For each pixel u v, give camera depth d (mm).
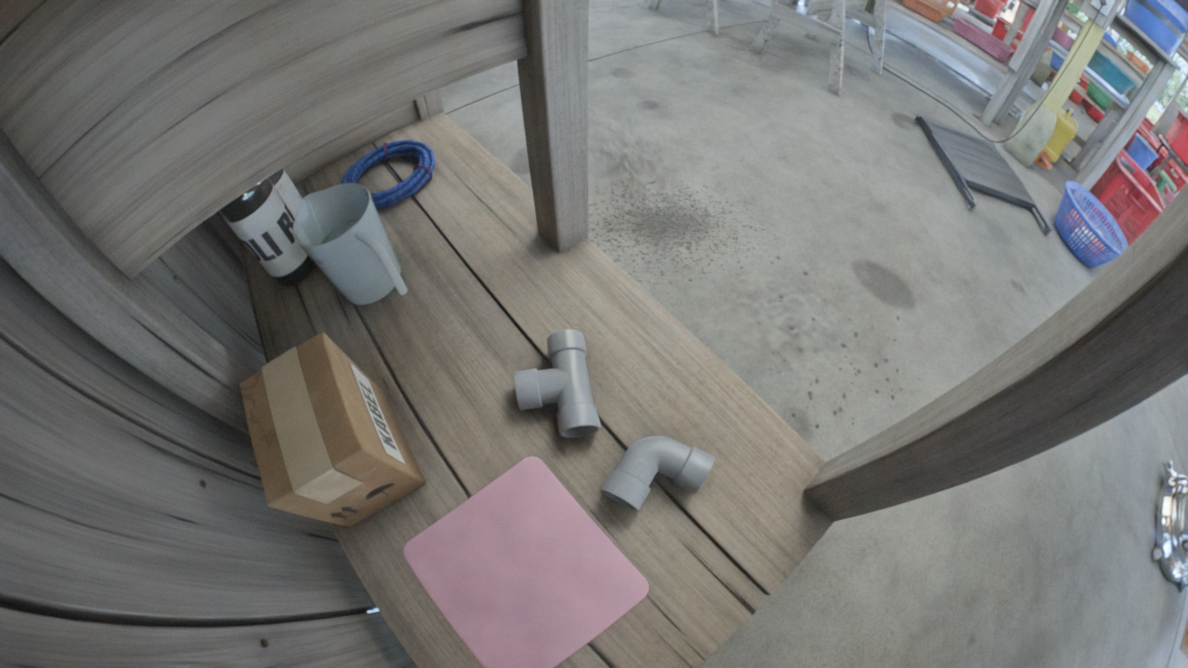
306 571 379
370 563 400
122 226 202
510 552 423
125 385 243
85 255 170
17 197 95
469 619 378
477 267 633
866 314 844
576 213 608
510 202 710
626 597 402
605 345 569
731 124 1205
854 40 1863
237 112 235
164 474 244
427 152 747
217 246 664
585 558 424
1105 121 1165
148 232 226
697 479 436
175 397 324
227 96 220
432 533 427
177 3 142
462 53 348
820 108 1324
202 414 365
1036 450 185
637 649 371
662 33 1606
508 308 595
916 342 810
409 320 578
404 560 407
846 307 852
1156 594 372
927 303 870
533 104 451
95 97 130
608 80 1325
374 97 320
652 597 403
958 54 2197
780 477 478
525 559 420
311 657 270
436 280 618
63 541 96
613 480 435
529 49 389
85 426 167
